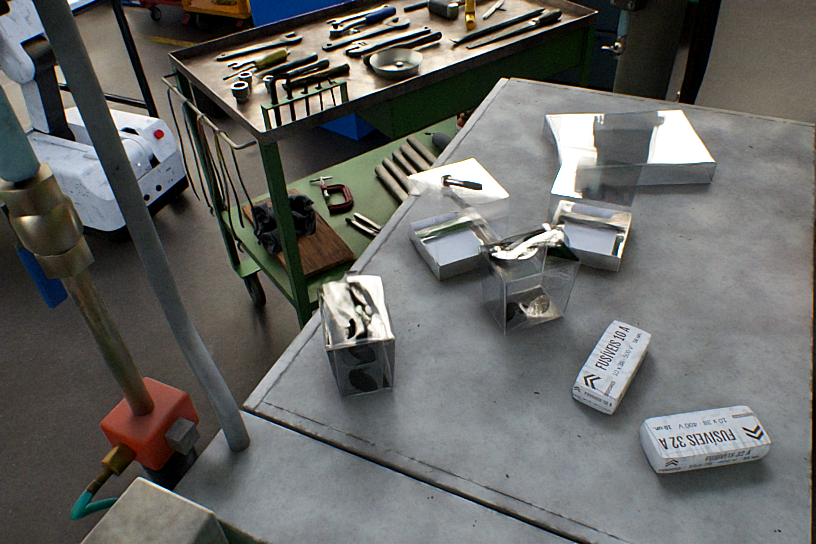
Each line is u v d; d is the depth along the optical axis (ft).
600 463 2.076
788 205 3.051
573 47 6.618
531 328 2.532
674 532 1.896
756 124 3.622
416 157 7.944
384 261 2.876
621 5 4.233
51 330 8.102
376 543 1.911
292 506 2.012
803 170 3.263
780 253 2.798
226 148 11.298
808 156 3.356
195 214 9.846
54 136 9.368
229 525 1.975
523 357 2.423
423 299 2.682
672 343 2.442
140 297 8.490
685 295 2.631
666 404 2.235
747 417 2.075
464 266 2.773
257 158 10.998
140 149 9.148
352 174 7.953
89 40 15.415
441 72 5.697
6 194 1.470
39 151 9.005
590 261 2.773
